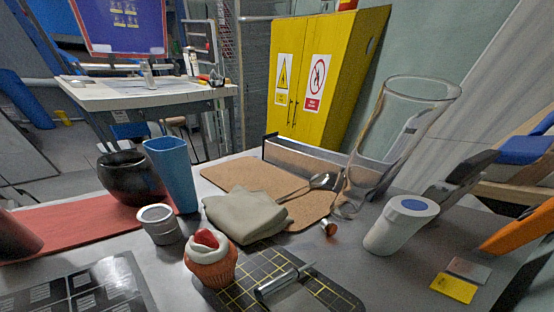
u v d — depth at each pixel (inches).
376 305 8.62
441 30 48.91
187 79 59.04
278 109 71.86
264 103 91.64
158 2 46.36
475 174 9.98
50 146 123.58
